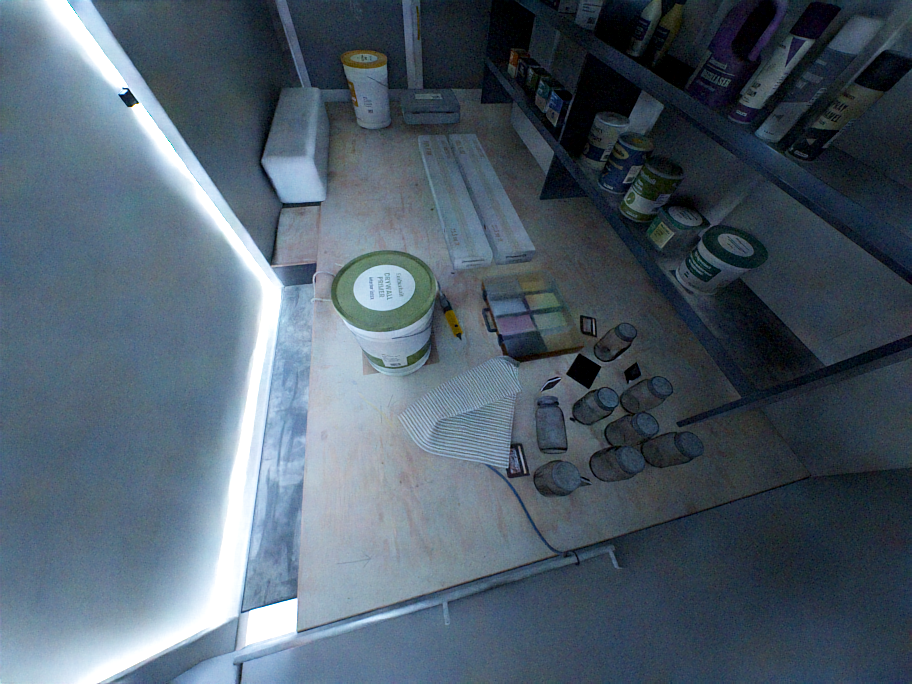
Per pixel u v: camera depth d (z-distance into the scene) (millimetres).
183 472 760
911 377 733
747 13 741
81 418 549
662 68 1065
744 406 838
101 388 592
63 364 533
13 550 432
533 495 876
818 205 601
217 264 1037
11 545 430
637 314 1293
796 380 679
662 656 299
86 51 661
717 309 962
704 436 1009
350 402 994
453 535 809
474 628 477
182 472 757
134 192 739
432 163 1732
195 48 982
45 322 515
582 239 1555
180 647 608
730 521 704
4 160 489
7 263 475
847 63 626
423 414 985
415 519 823
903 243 503
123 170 716
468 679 343
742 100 798
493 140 2110
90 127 647
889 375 769
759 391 759
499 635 432
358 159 1849
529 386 1069
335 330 1147
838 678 221
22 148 517
